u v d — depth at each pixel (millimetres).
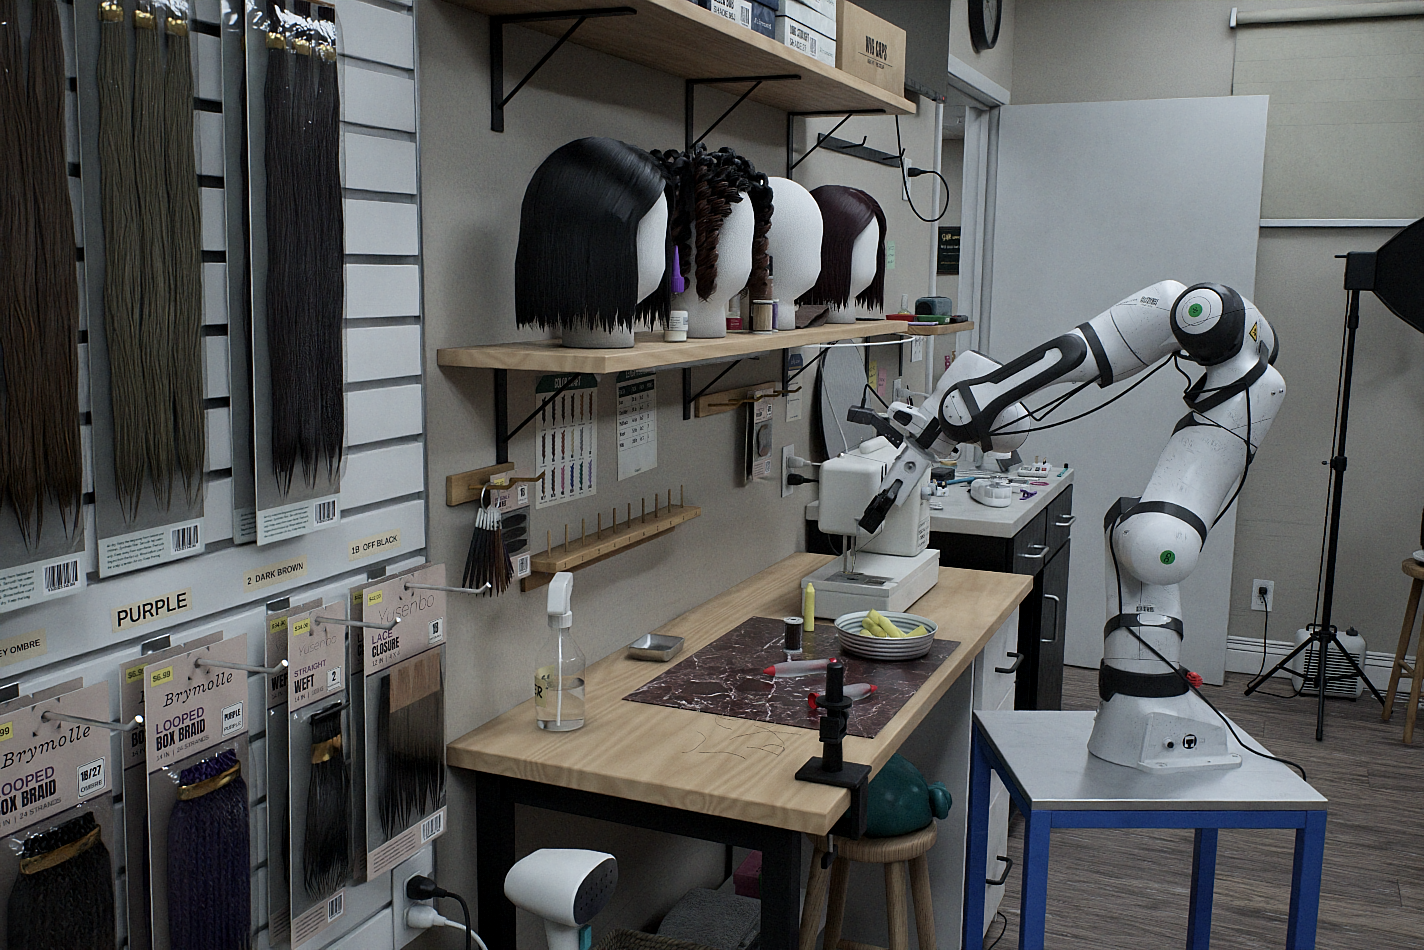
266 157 1303
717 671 2147
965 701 2552
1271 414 1896
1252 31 4552
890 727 1902
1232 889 3160
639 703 1992
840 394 3212
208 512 1352
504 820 1828
